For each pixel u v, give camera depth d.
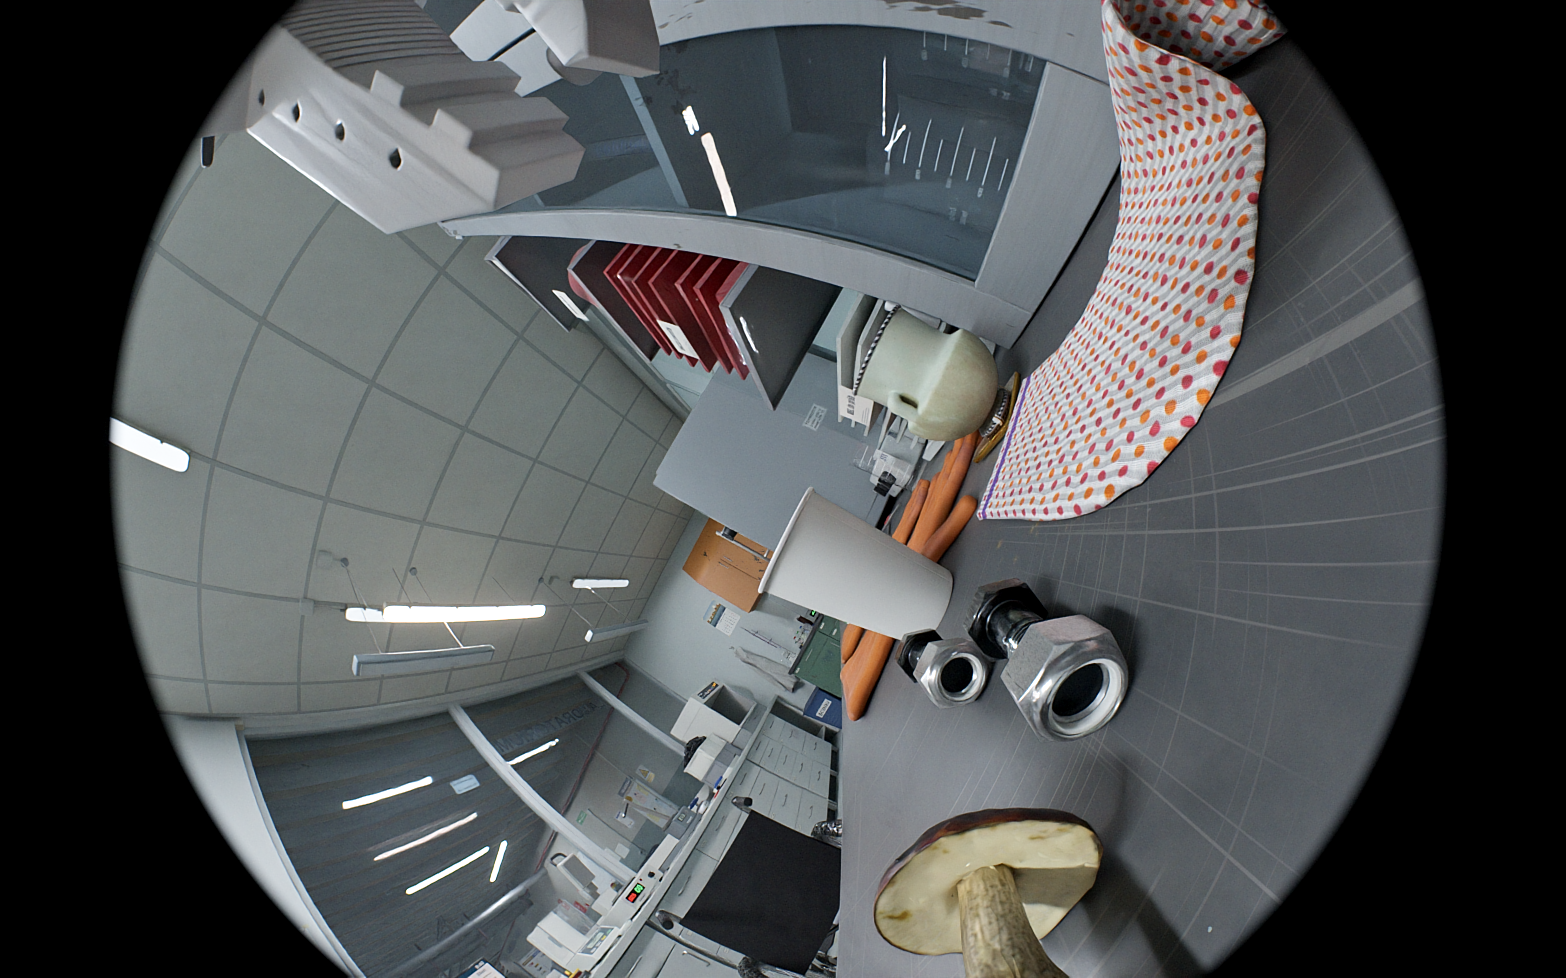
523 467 2.022
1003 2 0.055
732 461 1.024
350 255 0.656
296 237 0.406
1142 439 0.063
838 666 3.442
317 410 0.743
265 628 0.502
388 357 1.003
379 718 1.110
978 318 0.251
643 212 0.316
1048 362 0.154
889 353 0.212
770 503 0.972
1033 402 0.159
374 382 0.974
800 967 0.384
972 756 0.077
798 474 0.982
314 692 0.721
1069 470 0.099
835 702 3.452
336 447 0.869
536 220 0.393
